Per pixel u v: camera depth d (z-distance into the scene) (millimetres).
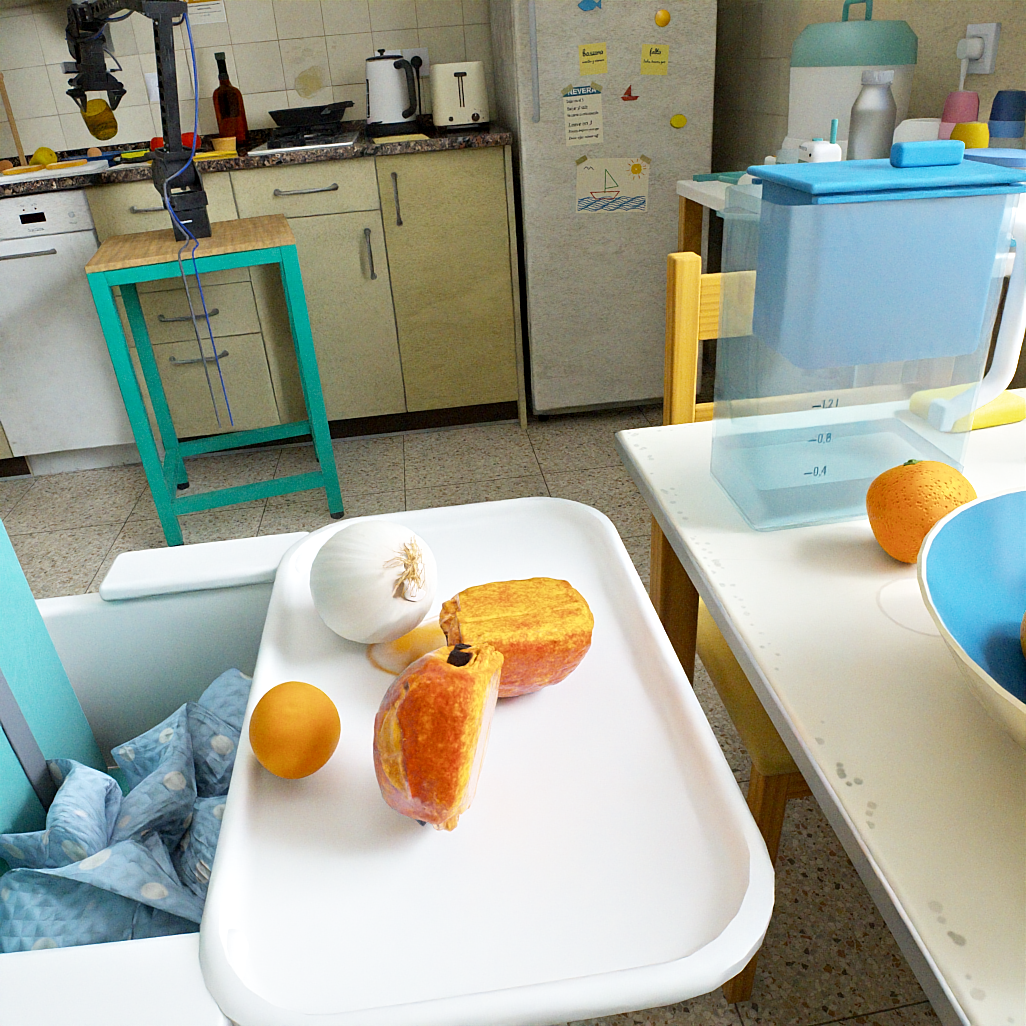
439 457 2500
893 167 532
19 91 2481
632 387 2582
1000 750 403
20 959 338
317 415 2047
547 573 597
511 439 2583
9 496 2464
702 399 2775
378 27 2533
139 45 2468
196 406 2471
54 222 2154
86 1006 318
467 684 360
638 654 510
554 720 464
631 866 376
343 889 374
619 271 2396
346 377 2488
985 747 406
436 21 2545
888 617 505
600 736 451
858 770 400
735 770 1346
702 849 381
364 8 2502
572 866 378
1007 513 461
